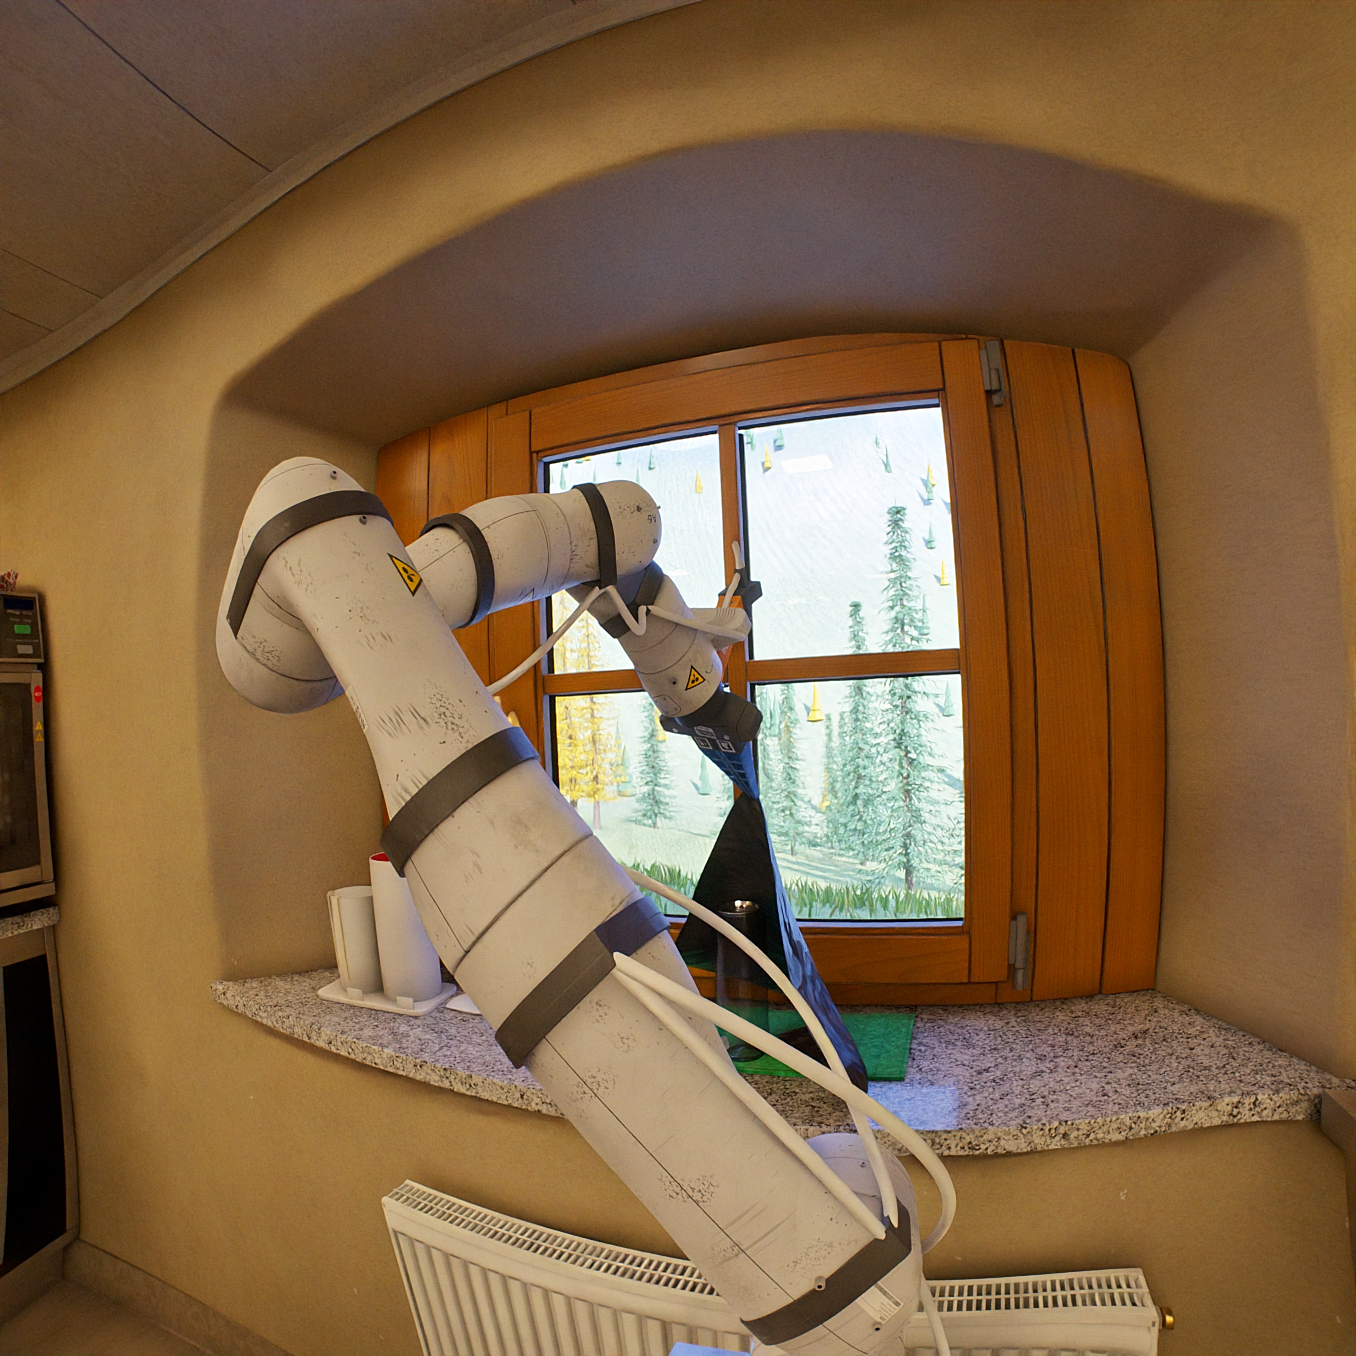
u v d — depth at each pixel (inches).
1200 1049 27.97
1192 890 33.76
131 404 48.01
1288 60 22.65
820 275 37.90
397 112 37.57
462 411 49.60
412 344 43.47
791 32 29.69
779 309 40.52
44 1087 54.77
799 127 29.99
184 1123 47.34
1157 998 34.94
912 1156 29.00
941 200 31.52
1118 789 37.12
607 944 11.98
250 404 44.93
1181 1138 24.93
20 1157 56.48
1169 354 32.67
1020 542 38.56
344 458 50.96
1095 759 37.55
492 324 42.61
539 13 32.54
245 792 45.73
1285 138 22.69
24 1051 55.99
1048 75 25.78
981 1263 27.80
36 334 51.92
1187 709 34.53
